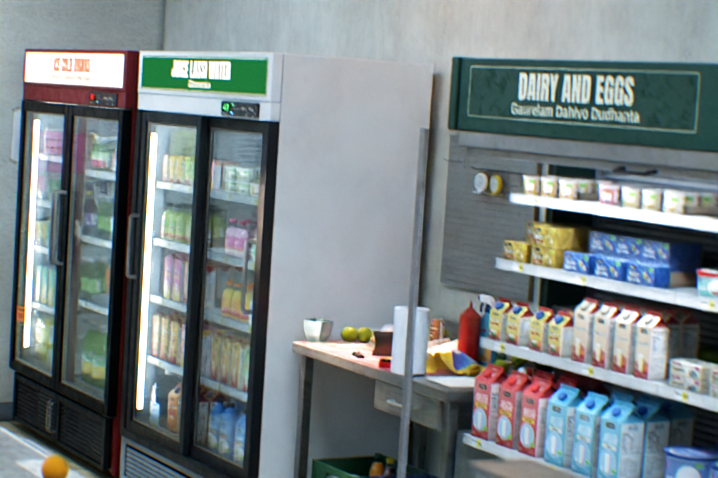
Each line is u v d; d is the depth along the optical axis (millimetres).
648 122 4818
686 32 5812
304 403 6805
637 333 5106
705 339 5461
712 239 5442
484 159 6797
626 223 5802
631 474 5143
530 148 5307
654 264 5186
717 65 4575
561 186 5570
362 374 6350
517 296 6595
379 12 7553
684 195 5113
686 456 4867
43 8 9216
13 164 9227
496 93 5460
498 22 6770
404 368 5694
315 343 6760
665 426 5188
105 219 8267
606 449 5157
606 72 4982
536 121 5274
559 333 5434
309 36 8101
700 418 5477
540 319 5535
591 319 5321
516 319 5636
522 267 5649
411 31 7324
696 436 5484
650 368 5065
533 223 5751
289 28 8274
